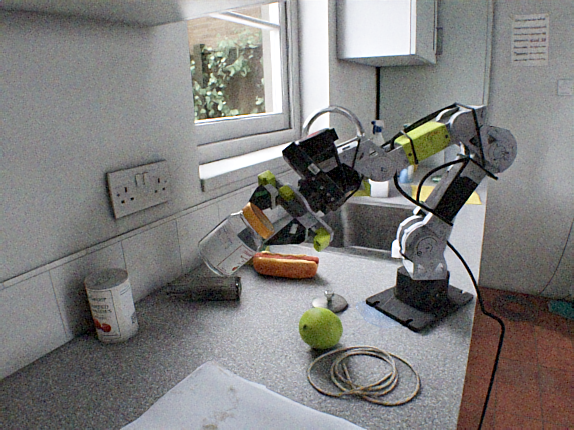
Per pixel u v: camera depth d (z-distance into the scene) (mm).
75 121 608
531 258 2354
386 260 908
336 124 1618
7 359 537
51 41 550
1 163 512
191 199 885
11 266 540
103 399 501
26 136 539
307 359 580
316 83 1521
